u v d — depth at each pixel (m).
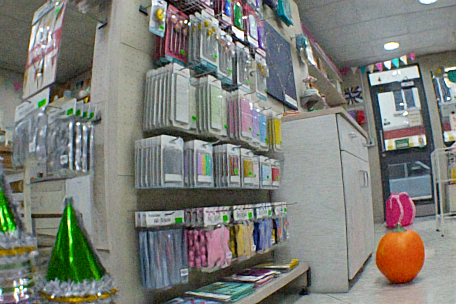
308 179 1.633
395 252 1.417
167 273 0.901
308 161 1.643
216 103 1.108
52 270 0.641
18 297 0.490
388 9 3.396
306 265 1.511
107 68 0.898
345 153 1.590
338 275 1.500
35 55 0.757
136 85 1.003
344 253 1.500
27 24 3.110
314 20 3.731
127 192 0.919
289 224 1.658
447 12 3.301
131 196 0.930
